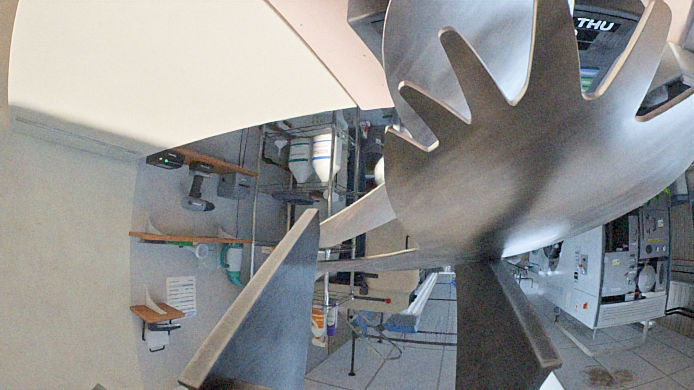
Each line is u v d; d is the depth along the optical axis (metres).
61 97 0.340
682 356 0.833
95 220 0.780
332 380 2.159
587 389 1.300
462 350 0.073
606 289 1.768
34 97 0.293
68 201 0.662
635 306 1.556
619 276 1.716
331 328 1.663
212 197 1.418
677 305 1.433
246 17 0.269
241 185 1.397
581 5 0.137
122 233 0.903
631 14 0.108
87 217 0.745
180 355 1.110
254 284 0.058
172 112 0.522
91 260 0.750
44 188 0.558
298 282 0.080
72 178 0.677
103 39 0.235
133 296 0.923
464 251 0.057
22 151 0.450
